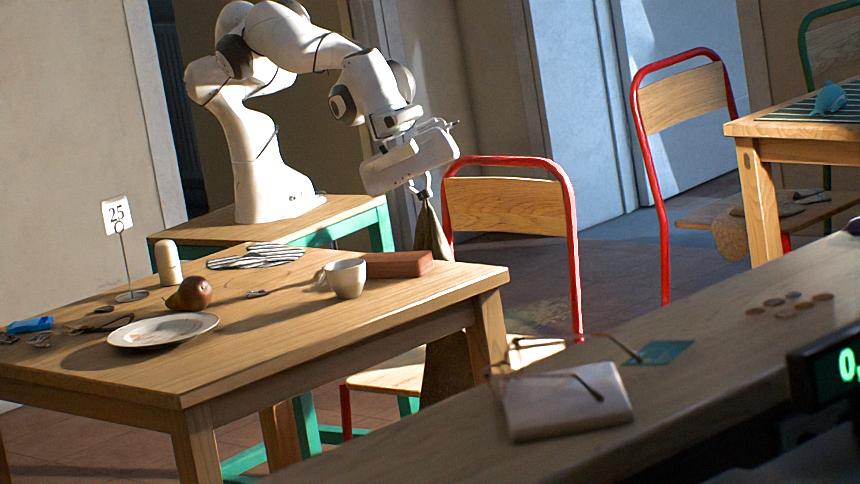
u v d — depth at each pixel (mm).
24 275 7158
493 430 2557
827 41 6606
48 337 4682
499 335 4752
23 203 7142
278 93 8388
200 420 4278
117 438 6695
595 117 8217
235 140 5607
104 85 7310
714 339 2752
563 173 5214
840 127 5496
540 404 2571
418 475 2453
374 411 6564
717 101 6339
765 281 2955
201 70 5561
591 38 8184
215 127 8678
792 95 7283
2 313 7115
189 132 9341
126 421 4428
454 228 5460
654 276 7469
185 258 5615
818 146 5588
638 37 8280
